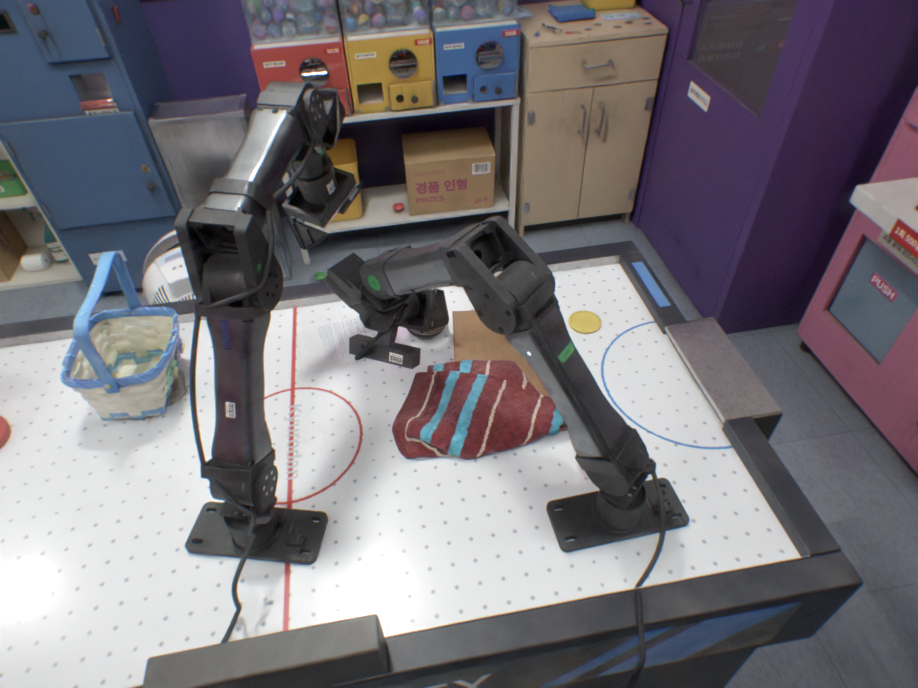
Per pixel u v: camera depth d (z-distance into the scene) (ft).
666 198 7.826
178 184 7.064
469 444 3.060
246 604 2.611
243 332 2.349
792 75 5.273
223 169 7.043
